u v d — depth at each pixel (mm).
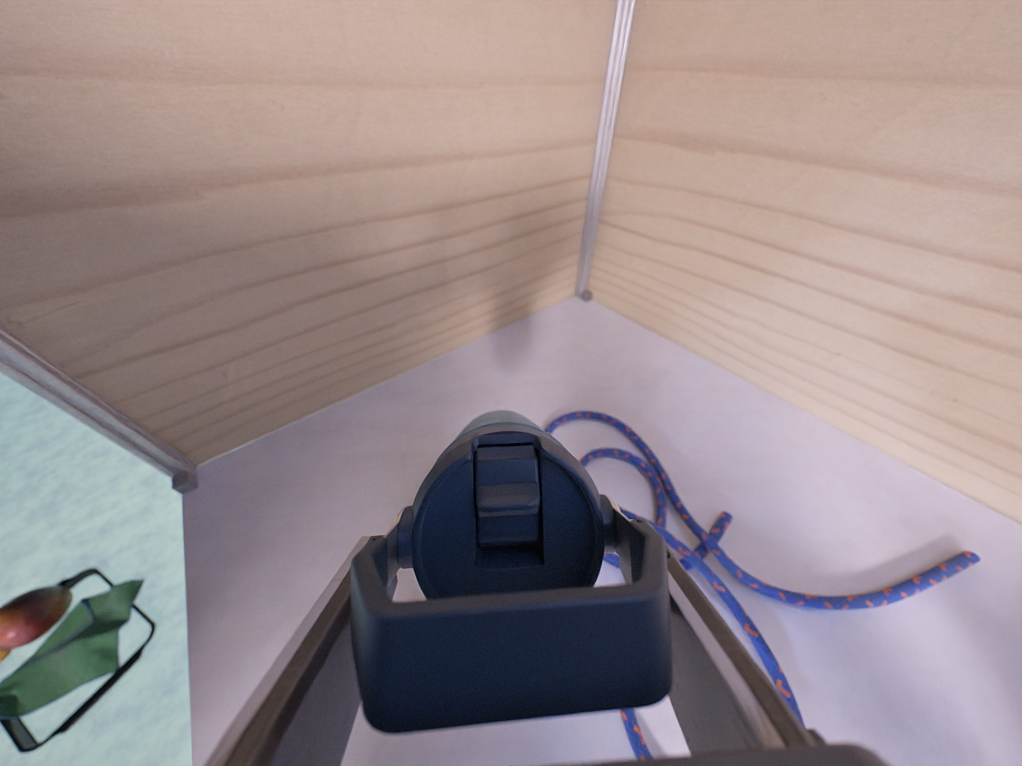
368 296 444
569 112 481
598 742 250
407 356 544
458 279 522
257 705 54
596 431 466
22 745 721
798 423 475
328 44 292
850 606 304
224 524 372
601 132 529
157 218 286
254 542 358
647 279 602
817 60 335
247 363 396
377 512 381
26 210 244
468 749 248
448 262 493
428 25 328
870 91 318
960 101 285
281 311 388
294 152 318
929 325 356
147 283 305
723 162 434
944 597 319
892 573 334
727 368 557
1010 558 344
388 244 422
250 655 289
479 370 562
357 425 475
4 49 208
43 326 280
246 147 296
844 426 461
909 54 294
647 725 257
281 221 341
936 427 388
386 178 379
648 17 428
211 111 272
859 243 369
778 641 294
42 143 233
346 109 324
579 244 660
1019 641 294
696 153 453
